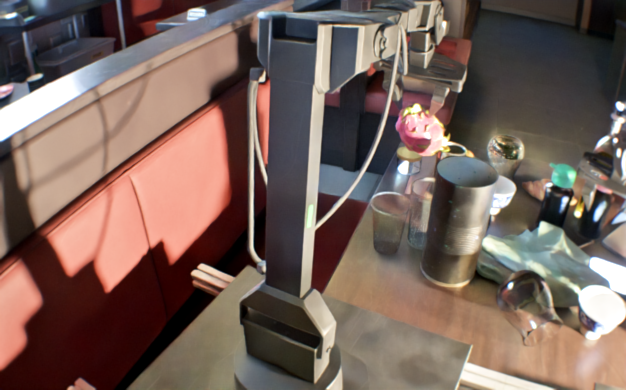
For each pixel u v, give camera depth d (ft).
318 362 1.597
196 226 3.291
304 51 1.175
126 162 2.643
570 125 10.413
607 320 2.179
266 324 1.626
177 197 3.004
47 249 2.046
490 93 11.983
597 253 2.765
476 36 17.447
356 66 1.195
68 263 2.169
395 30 1.347
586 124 10.519
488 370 1.968
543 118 10.695
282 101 1.264
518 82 12.889
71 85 2.311
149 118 2.748
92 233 2.314
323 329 1.506
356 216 4.751
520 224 3.059
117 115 2.474
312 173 1.335
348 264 2.765
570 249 2.751
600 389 1.775
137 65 2.538
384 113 1.940
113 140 2.488
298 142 1.288
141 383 1.905
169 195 2.916
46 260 2.037
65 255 2.148
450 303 2.475
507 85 12.606
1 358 1.784
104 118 2.381
